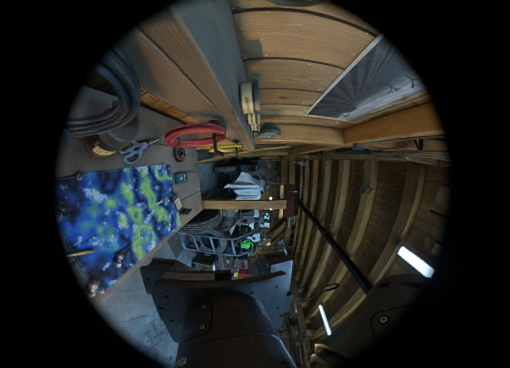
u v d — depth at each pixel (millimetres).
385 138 383
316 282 3253
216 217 1488
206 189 2599
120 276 175
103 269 130
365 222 1671
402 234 774
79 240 88
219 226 2122
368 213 1625
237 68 157
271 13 77
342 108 417
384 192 1312
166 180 478
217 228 1899
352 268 1550
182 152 579
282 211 872
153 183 394
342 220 2589
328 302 2302
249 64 227
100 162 167
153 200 393
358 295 1224
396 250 832
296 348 1917
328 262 2956
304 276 4285
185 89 82
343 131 742
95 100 104
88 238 114
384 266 932
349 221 2290
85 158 119
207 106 128
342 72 199
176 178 539
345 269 1985
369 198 1560
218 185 3398
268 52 182
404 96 153
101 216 166
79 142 95
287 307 83
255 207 830
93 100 99
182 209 594
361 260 1640
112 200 209
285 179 6935
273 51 177
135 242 273
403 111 221
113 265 166
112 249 179
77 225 92
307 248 4882
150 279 53
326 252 2882
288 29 109
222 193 3748
